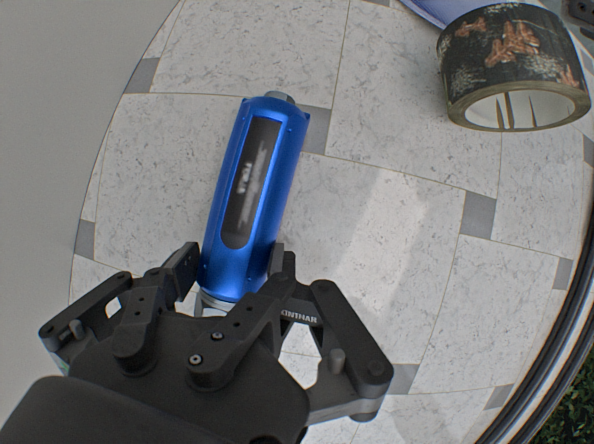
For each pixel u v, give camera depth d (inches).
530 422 7.25
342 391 2.67
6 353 3.93
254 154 5.03
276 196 5.45
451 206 6.82
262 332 3.82
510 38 3.08
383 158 6.75
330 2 6.36
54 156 4.97
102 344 2.70
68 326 2.83
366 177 6.80
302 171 6.81
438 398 7.34
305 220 6.90
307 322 4.44
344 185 6.82
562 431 30.04
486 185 6.75
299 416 2.21
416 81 6.55
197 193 6.88
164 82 6.63
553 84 2.85
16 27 2.00
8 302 4.15
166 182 6.87
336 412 2.53
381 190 6.82
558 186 6.68
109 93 6.05
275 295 4.09
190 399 2.22
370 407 2.61
